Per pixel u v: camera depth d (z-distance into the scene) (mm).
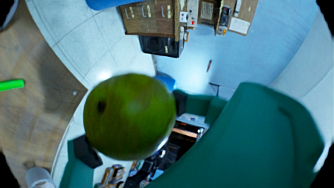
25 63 62
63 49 578
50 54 116
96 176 1188
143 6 887
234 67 1868
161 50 1734
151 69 2606
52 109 141
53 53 122
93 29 815
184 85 3104
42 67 104
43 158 92
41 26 285
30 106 83
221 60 1886
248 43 1314
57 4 319
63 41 549
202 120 5016
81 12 586
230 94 2608
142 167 3394
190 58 2182
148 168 3367
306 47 471
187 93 80
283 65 1137
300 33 485
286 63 1060
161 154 4579
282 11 521
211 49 1785
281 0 406
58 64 142
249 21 1004
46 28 338
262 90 62
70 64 700
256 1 694
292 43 728
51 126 136
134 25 1145
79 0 491
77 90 211
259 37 1110
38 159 75
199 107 76
